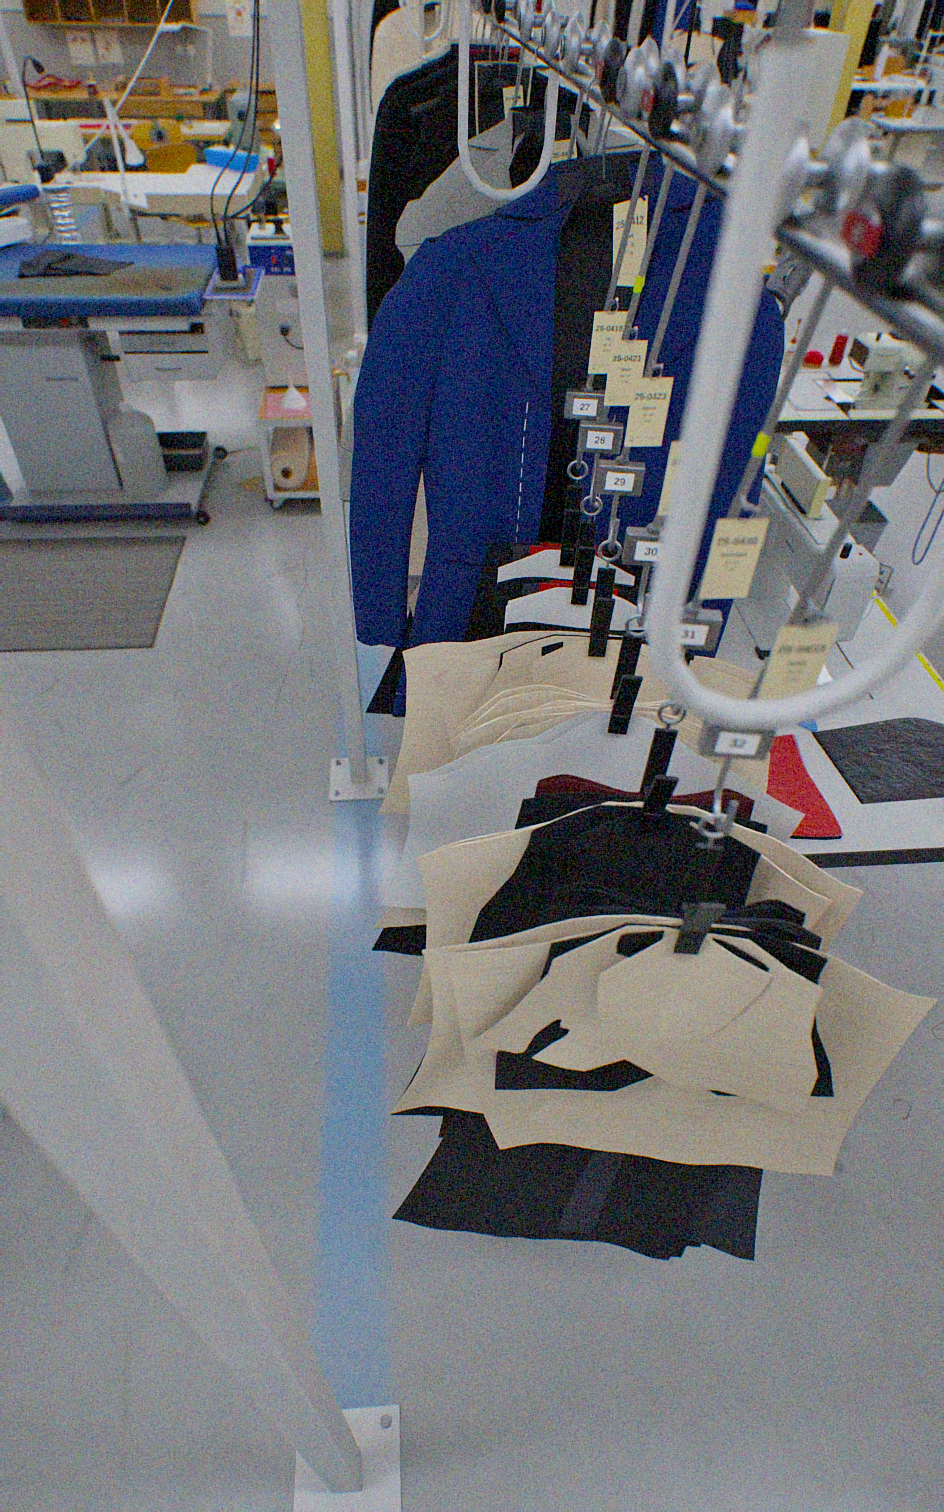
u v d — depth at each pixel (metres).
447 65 2.009
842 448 2.815
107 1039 0.336
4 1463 1.444
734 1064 0.835
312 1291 1.635
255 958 2.160
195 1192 0.456
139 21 7.735
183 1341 1.573
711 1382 1.544
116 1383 1.526
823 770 1.571
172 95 7.697
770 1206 1.761
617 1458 1.465
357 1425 1.484
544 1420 1.500
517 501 1.265
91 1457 1.452
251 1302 0.590
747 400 1.131
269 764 2.660
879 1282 1.665
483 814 1.045
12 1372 1.535
